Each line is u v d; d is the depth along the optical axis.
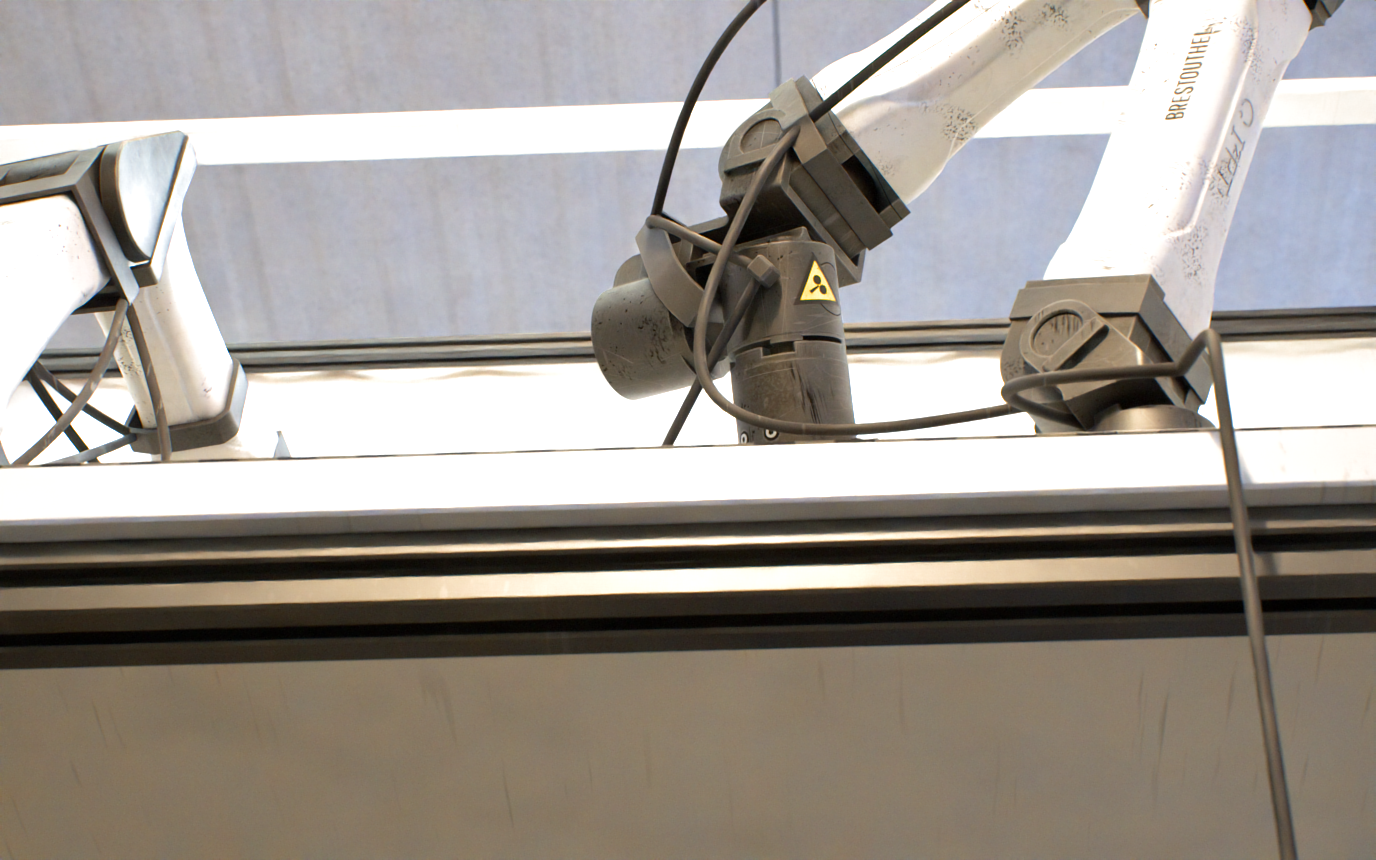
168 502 1.149
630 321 1.473
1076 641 1.195
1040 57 1.471
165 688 1.225
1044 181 3.901
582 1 3.681
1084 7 1.463
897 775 1.266
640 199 3.934
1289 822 0.969
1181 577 1.109
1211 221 1.336
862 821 1.292
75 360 2.526
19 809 1.292
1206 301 1.331
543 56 3.749
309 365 2.524
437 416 2.506
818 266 1.442
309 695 1.228
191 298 1.680
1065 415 1.271
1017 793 1.275
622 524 1.143
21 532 1.151
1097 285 1.298
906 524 1.133
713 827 1.297
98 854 1.318
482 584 1.126
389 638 1.141
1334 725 1.236
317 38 3.732
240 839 1.308
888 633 1.133
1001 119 2.330
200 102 3.814
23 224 1.497
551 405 2.507
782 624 1.134
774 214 1.465
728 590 1.118
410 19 3.706
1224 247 3.988
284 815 1.294
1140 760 1.256
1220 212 1.342
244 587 1.132
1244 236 3.972
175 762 1.265
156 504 1.148
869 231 1.494
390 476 1.151
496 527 1.145
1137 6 1.473
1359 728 1.237
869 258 4.011
